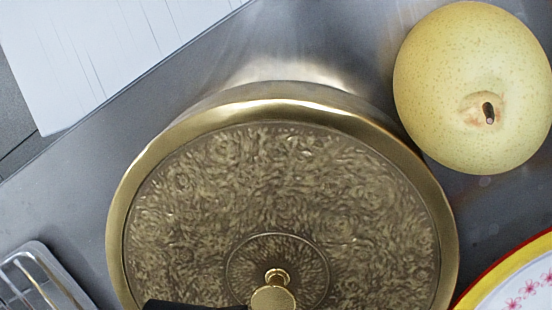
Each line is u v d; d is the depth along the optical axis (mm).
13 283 384
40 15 358
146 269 291
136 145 310
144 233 280
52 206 346
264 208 257
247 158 247
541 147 249
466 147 191
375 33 249
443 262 245
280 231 260
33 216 354
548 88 172
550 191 258
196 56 277
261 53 268
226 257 275
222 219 265
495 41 174
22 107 1263
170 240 278
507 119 174
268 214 258
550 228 224
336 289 268
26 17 361
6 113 1282
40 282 358
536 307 287
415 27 214
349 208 246
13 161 1343
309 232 257
